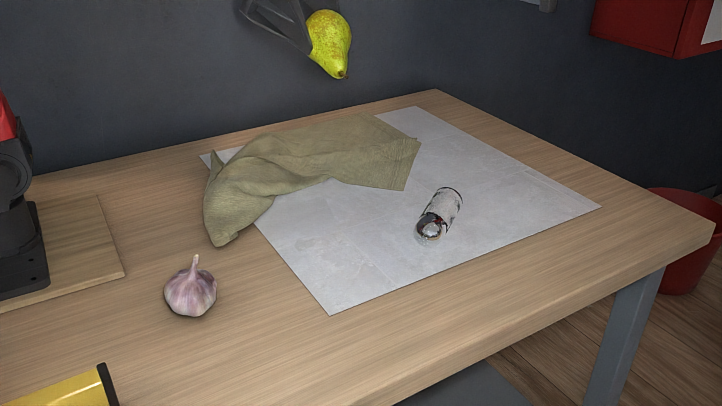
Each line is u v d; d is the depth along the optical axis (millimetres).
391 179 865
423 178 873
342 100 1150
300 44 626
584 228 759
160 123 975
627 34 1362
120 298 633
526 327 622
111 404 482
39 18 814
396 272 674
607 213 792
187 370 544
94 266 667
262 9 620
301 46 627
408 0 1125
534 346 1589
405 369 547
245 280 661
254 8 617
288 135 997
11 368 545
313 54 630
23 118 861
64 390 460
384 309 620
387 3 1103
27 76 839
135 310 616
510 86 1388
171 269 678
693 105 1890
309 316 610
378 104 1139
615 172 1820
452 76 1275
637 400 1431
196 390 524
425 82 1242
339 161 890
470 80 1309
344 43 627
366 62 1139
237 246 719
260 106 1060
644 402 1426
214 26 950
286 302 629
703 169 2141
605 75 1566
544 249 717
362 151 912
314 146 963
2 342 574
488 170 897
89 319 604
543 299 636
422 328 595
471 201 815
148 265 685
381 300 633
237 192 773
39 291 628
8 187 620
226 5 944
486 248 717
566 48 1433
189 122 1002
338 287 650
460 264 690
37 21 815
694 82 1828
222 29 959
